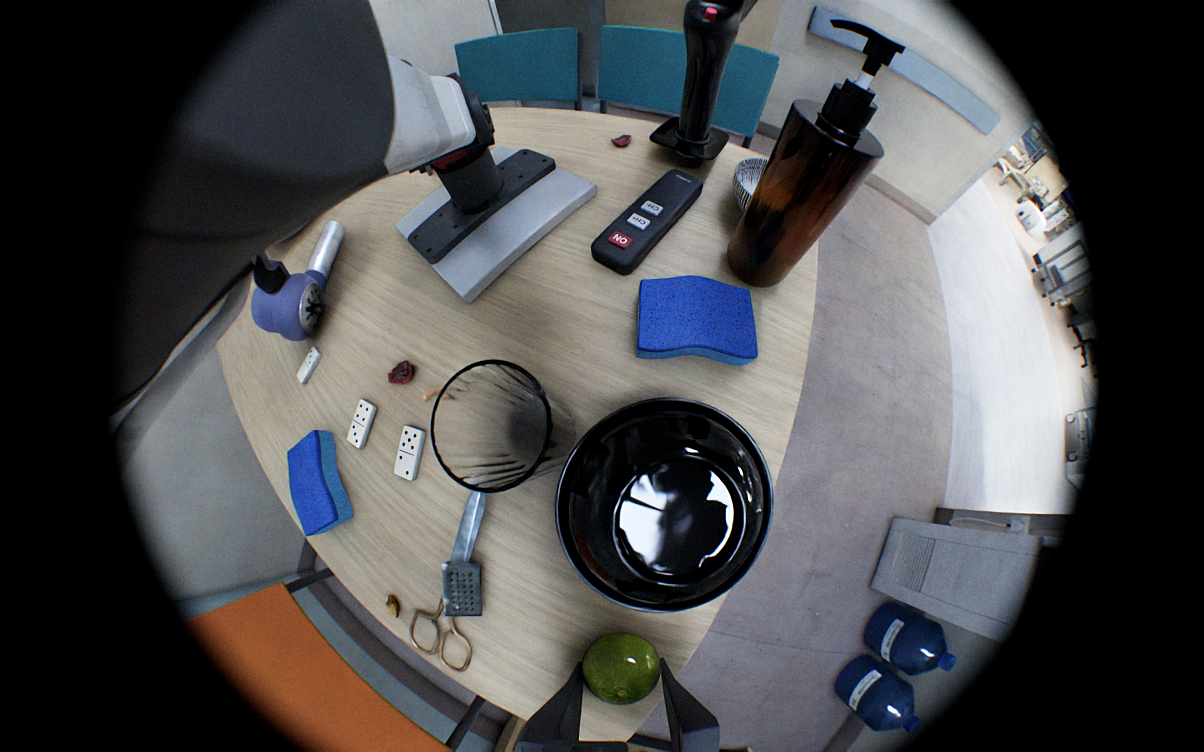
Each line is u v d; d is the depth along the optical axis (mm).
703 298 219
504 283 267
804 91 1075
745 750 415
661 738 495
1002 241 1189
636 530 109
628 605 113
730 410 214
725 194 296
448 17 480
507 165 299
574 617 166
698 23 141
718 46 161
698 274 258
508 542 189
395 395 235
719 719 509
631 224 256
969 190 1452
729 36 151
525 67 545
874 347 954
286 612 200
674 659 148
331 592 702
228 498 396
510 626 164
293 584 261
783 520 778
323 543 184
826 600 644
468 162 220
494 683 142
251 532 467
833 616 613
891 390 883
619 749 62
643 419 138
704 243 270
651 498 114
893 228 1192
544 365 236
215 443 365
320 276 270
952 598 297
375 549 185
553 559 184
